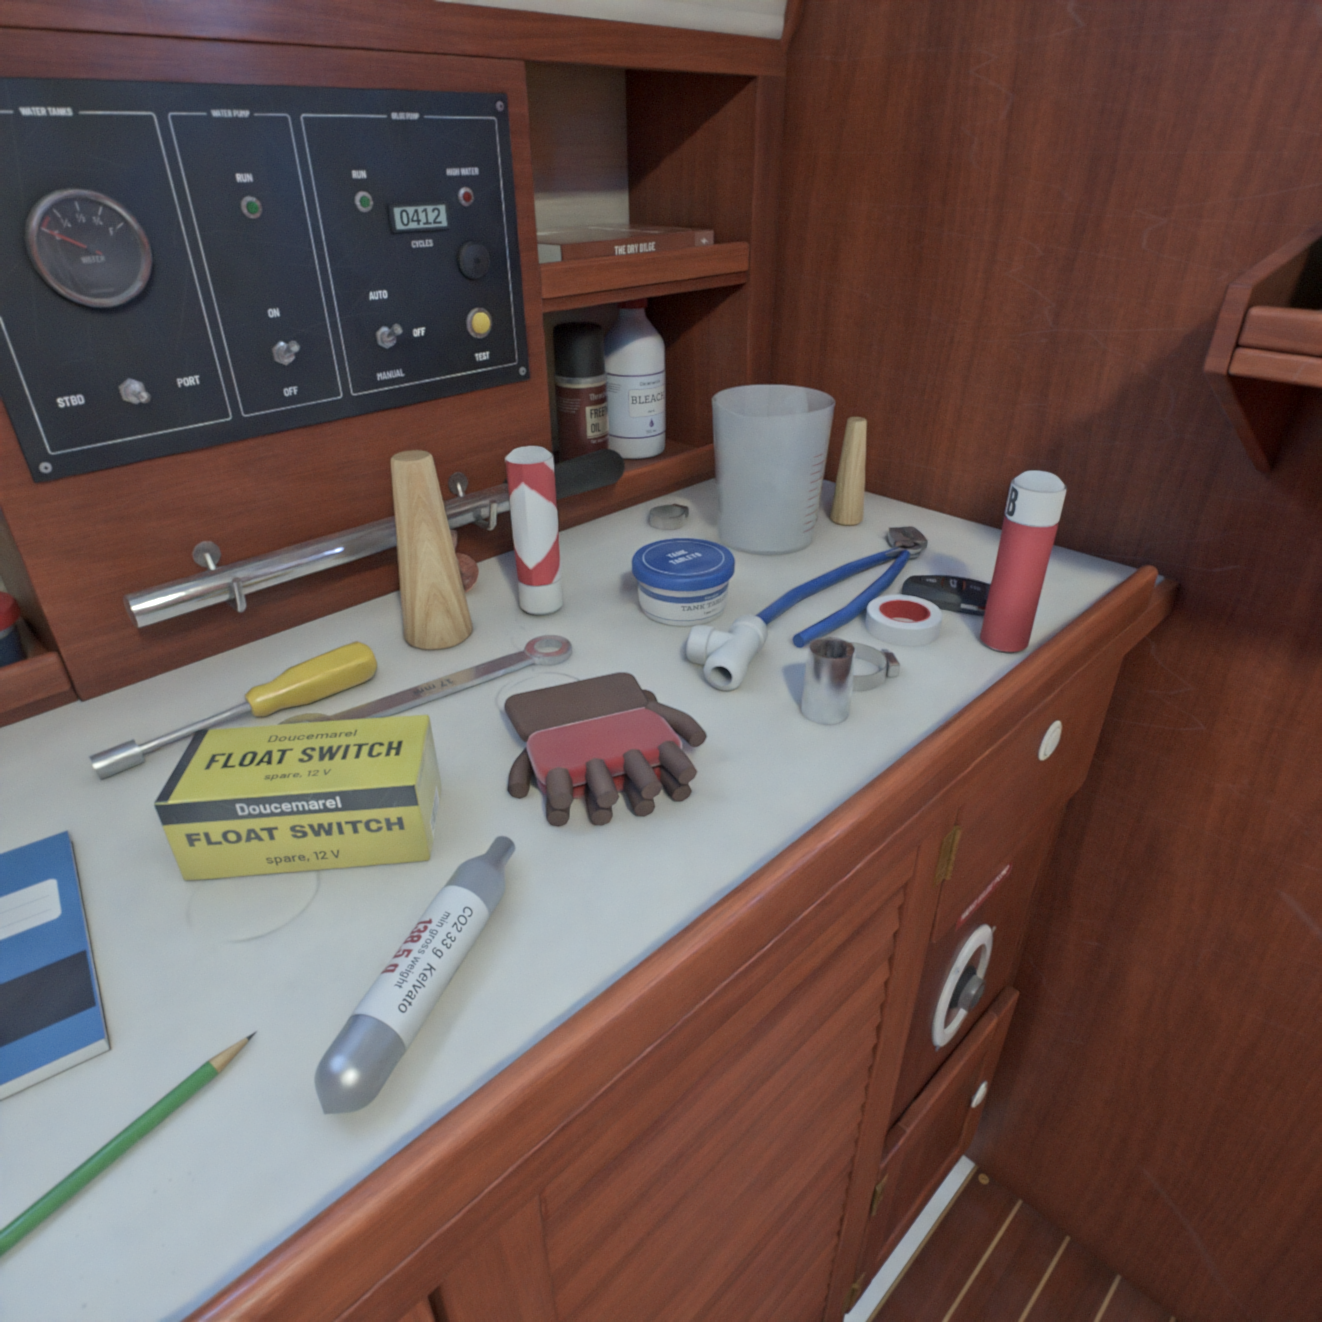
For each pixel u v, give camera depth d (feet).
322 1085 1.020
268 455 1.940
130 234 1.595
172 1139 1.029
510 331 2.252
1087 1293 3.397
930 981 2.424
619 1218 1.431
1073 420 2.386
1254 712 2.325
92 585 1.782
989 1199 3.709
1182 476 2.242
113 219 1.569
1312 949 2.441
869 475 2.926
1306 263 1.606
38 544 1.688
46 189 1.496
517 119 2.066
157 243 1.639
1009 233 2.327
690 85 2.716
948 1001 2.593
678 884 1.385
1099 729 2.527
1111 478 2.370
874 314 2.697
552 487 2.026
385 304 1.994
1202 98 1.930
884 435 2.829
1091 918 2.935
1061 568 2.408
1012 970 3.189
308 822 1.359
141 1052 1.130
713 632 1.932
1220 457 2.164
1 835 1.492
